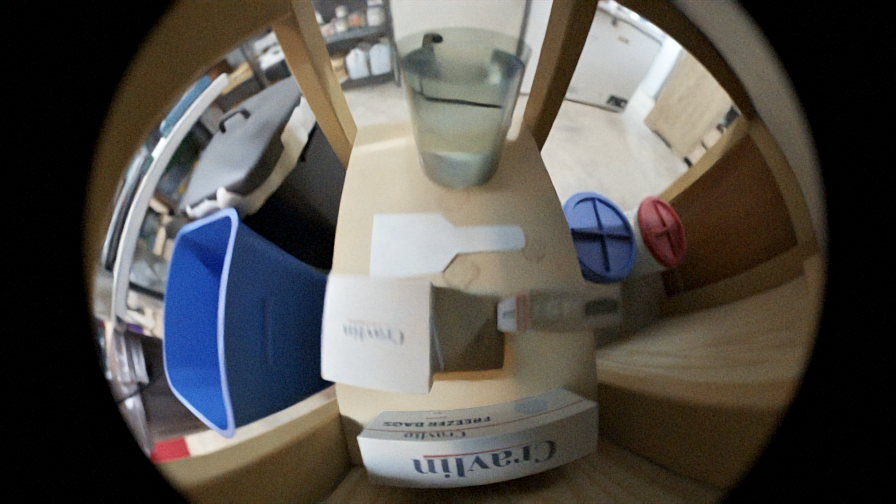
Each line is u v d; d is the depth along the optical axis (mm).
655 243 518
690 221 572
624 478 71
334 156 515
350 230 275
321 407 189
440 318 235
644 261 593
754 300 176
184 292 193
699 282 523
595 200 567
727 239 368
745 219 267
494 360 217
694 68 503
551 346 221
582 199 571
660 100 996
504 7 618
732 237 341
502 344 224
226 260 172
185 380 118
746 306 197
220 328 140
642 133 1214
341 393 196
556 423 128
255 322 211
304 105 294
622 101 1146
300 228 420
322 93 220
